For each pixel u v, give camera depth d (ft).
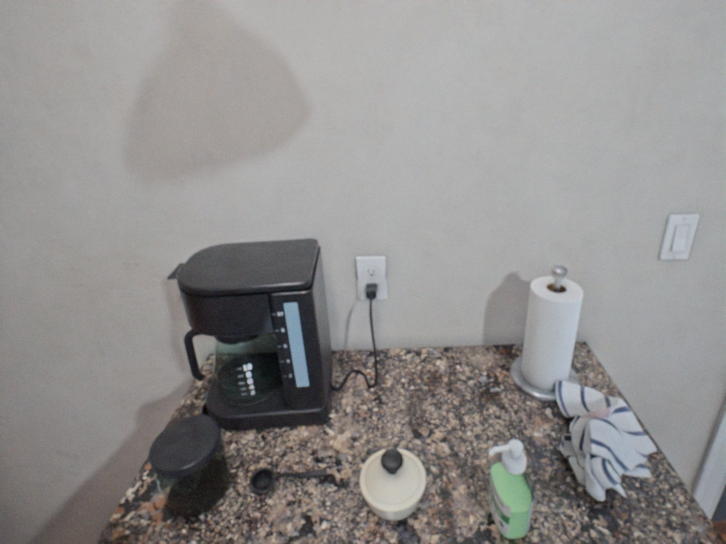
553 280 2.794
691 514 2.072
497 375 3.026
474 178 2.814
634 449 2.356
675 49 2.519
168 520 2.113
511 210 2.908
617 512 2.092
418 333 3.296
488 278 3.115
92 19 2.398
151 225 2.902
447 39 2.478
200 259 2.528
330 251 3.005
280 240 2.765
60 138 2.658
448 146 2.727
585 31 2.472
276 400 2.667
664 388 3.572
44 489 3.927
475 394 2.861
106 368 3.380
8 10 2.370
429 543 1.982
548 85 2.589
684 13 2.443
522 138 2.715
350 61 2.516
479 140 2.716
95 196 2.813
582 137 2.719
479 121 2.668
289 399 2.532
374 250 3.008
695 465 3.956
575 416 2.558
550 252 3.041
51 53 2.463
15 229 2.895
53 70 2.500
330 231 2.945
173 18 2.404
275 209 2.874
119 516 2.137
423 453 2.441
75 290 3.093
